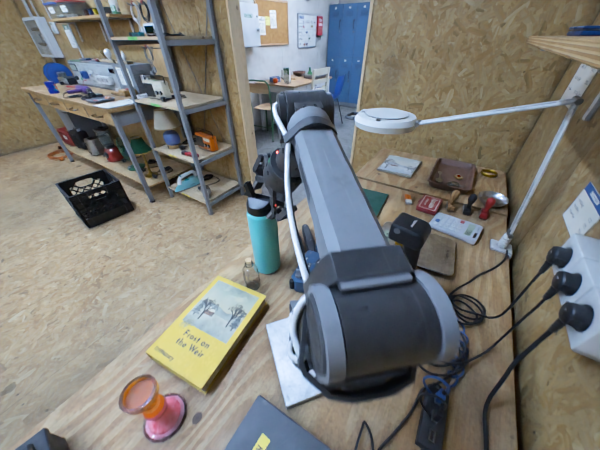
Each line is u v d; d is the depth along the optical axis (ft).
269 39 12.369
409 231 1.688
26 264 5.816
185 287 5.245
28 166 10.273
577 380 1.205
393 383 0.662
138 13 6.410
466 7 3.351
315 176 0.723
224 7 5.259
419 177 3.745
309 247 2.358
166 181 7.834
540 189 2.511
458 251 2.461
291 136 0.901
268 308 1.963
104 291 5.179
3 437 3.295
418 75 4.034
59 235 6.662
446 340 0.469
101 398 1.482
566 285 1.225
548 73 3.258
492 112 1.953
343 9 15.286
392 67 4.172
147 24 5.083
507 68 3.440
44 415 3.483
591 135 1.950
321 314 0.462
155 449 1.296
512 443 1.304
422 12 3.615
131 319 4.659
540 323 1.664
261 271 2.230
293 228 0.751
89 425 1.379
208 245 6.296
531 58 3.271
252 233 1.972
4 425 3.397
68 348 4.233
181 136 8.640
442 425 1.326
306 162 0.783
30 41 10.845
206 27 5.729
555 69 3.208
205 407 1.442
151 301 4.974
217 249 6.175
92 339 4.356
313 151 0.801
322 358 0.459
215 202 7.353
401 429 1.354
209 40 5.562
